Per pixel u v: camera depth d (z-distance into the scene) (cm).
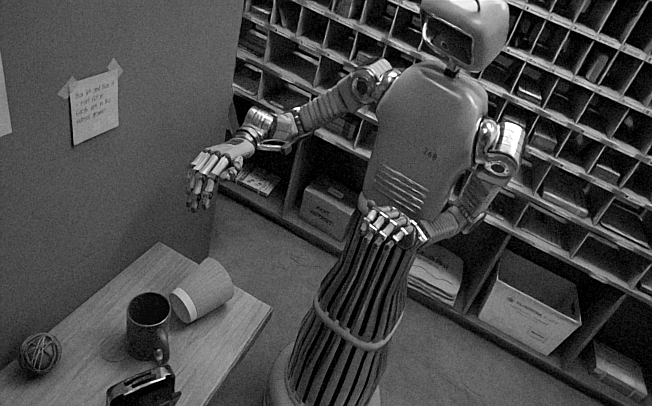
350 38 247.9
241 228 267.7
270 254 258.5
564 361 246.5
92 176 82.3
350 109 123.7
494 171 110.3
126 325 86.3
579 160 209.9
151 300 90.5
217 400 184.7
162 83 90.5
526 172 231.6
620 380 243.5
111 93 78.1
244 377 196.0
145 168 96.6
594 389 243.8
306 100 263.6
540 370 253.3
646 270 207.0
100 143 80.8
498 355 252.3
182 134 104.9
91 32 69.3
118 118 82.6
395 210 99.0
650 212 224.6
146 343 85.9
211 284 97.0
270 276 245.6
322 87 235.4
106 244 94.4
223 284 98.6
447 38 98.1
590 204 221.5
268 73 244.5
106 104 77.9
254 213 281.8
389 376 219.4
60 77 67.3
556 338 243.0
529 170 234.8
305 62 255.6
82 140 76.0
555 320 237.7
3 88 59.3
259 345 210.5
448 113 106.0
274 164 306.5
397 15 203.1
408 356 232.3
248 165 297.7
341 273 140.3
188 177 96.2
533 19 215.3
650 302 212.1
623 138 198.6
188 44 93.3
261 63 235.1
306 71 245.7
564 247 225.4
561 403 239.5
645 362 267.7
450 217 130.1
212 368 92.0
